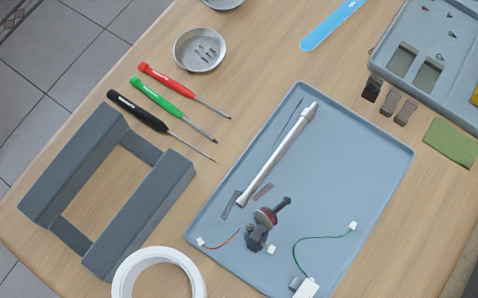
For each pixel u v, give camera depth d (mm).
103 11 1601
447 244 550
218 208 569
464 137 596
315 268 541
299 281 523
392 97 610
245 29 666
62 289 538
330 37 660
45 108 1467
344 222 560
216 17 675
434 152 594
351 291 534
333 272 538
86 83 1497
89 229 565
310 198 572
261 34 663
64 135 612
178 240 560
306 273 539
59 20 1594
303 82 613
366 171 583
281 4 682
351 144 596
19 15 1611
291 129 595
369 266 544
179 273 545
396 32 659
